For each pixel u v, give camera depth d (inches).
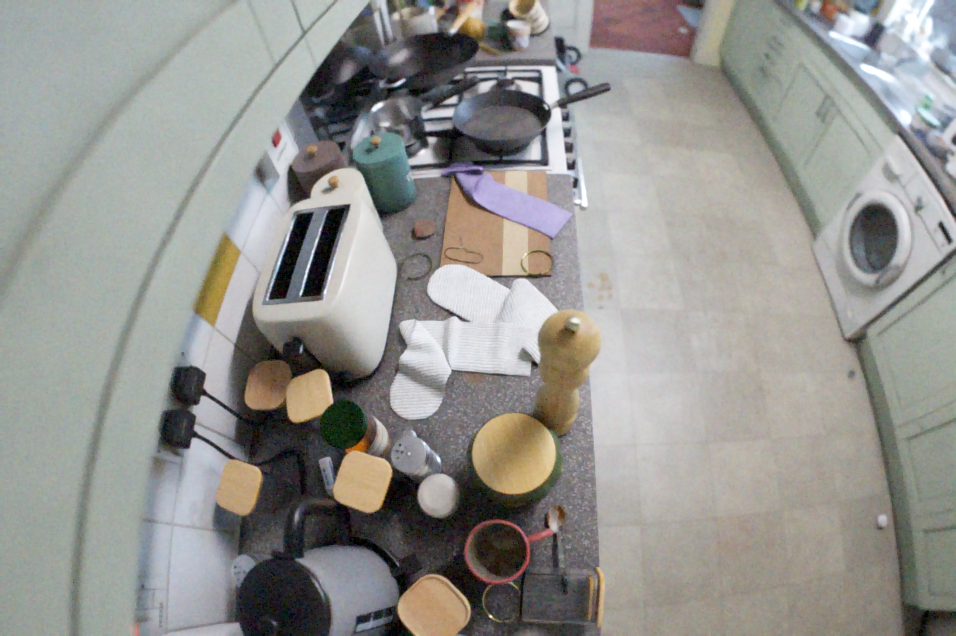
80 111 3.50
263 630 12.48
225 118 7.07
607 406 63.93
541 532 20.13
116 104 4.20
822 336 69.46
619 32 115.42
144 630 12.09
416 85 35.69
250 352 25.26
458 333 27.58
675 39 115.69
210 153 6.86
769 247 77.19
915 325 51.06
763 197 83.10
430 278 29.38
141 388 5.66
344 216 22.42
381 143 27.92
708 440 61.95
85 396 4.37
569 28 97.93
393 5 38.90
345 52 33.80
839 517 56.82
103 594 4.16
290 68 9.18
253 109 8.02
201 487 19.64
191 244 6.79
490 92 35.84
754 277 73.99
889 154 49.42
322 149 27.98
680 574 54.49
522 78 39.92
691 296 71.81
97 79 3.59
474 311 28.36
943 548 42.59
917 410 50.81
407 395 26.10
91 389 4.50
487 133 35.04
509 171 33.83
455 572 22.31
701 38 99.03
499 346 27.22
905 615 49.50
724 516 57.53
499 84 40.15
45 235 3.33
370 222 23.61
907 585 50.22
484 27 43.73
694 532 56.74
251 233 24.35
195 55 5.49
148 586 13.24
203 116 6.33
